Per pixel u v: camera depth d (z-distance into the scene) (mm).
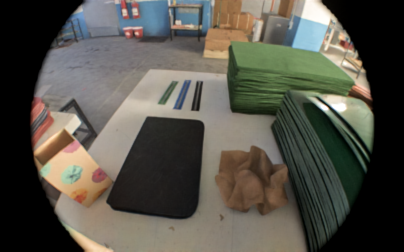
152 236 263
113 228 266
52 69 2615
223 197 274
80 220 267
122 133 445
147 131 403
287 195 324
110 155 388
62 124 463
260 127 479
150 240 258
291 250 244
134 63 2630
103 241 246
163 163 336
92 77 2265
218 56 2869
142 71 2396
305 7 2019
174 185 301
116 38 3949
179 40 3687
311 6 1980
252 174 284
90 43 3734
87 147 1300
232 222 286
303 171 299
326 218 213
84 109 1687
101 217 278
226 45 2705
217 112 526
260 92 464
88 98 1849
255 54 483
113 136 435
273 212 298
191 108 537
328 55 3595
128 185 296
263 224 282
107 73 2355
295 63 449
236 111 514
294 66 430
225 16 4131
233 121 495
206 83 667
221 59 2824
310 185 272
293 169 341
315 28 2217
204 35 3926
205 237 266
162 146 369
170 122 430
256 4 5125
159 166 330
